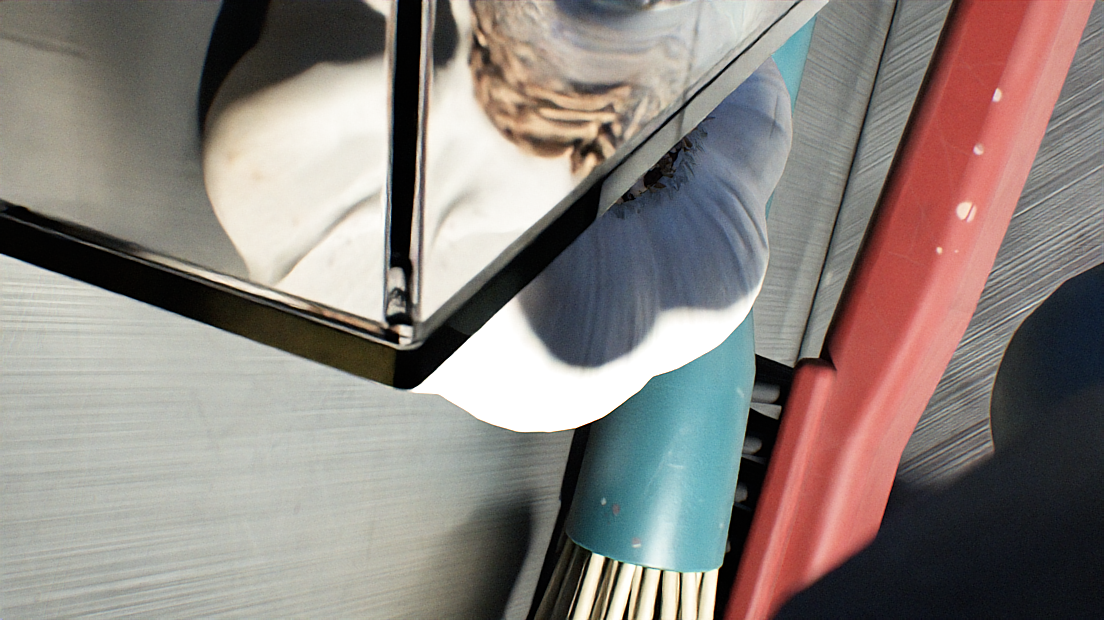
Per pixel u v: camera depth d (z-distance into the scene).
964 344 0.484
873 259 0.392
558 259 0.217
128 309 0.225
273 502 0.269
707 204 0.224
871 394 0.390
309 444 0.274
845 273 0.495
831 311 0.496
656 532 0.353
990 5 0.385
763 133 0.231
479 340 0.223
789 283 0.475
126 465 0.233
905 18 0.491
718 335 0.236
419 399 0.303
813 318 0.498
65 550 0.226
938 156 0.388
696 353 0.237
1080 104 0.476
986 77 0.385
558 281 0.217
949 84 0.387
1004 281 0.481
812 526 0.393
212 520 0.255
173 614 0.253
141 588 0.244
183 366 0.239
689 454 0.352
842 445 0.392
